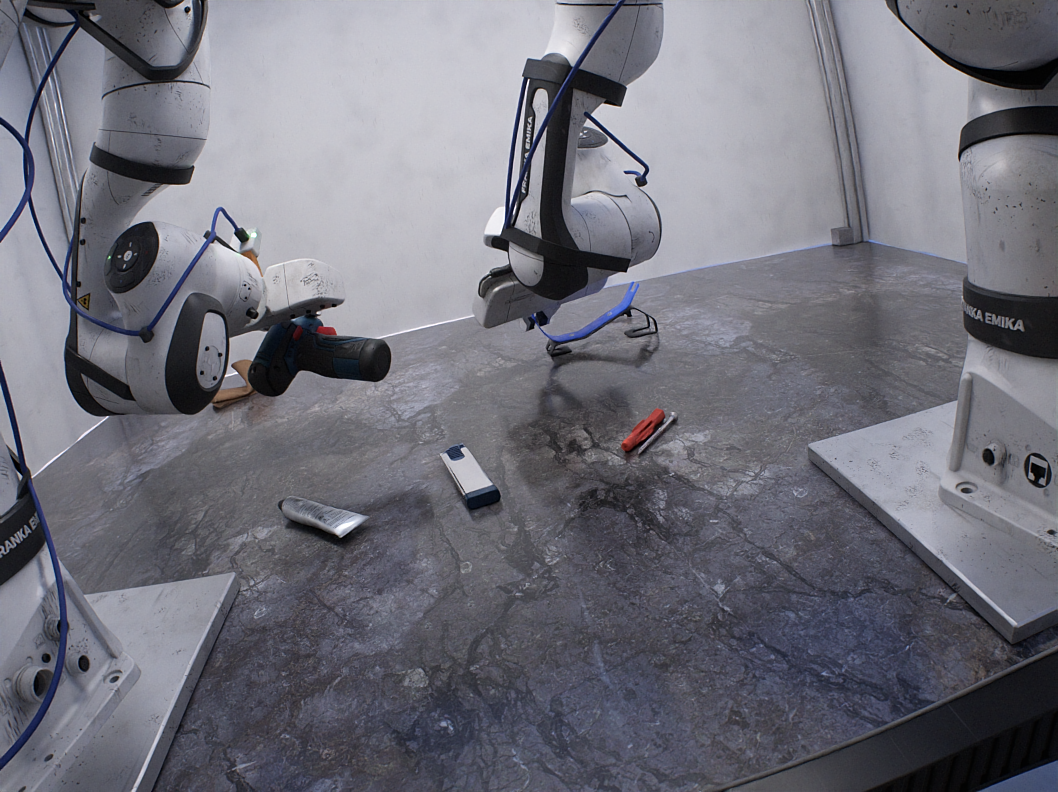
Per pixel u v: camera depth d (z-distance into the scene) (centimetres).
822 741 27.8
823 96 133.3
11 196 102.8
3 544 33.5
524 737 32.9
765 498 50.5
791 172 138.6
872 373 68.8
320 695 38.6
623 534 50.4
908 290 96.5
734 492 52.5
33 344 105.5
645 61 62.1
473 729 34.1
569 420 74.6
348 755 33.3
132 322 53.7
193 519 68.5
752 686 32.7
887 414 58.8
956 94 95.3
